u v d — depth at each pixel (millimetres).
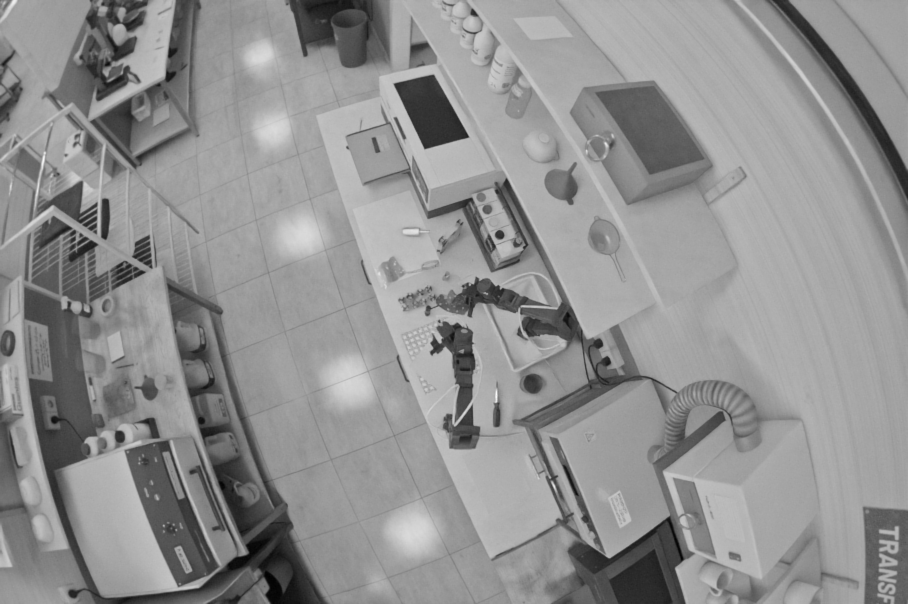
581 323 1055
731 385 764
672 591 1161
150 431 1321
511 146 1183
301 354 2358
